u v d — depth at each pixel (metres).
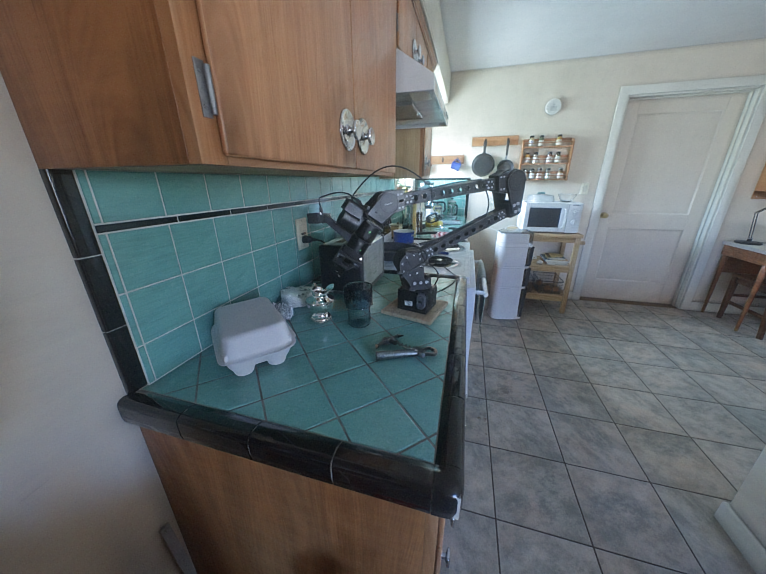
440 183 3.232
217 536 0.631
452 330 0.769
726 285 2.814
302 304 0.917
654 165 2.740
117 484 0.538
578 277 3.148
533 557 1.026
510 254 2.572
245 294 0.806
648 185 2.802
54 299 0.432
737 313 2.854
